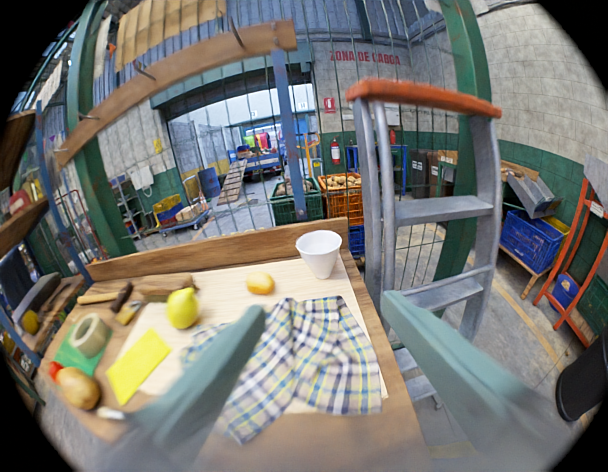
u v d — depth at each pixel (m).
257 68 2.206
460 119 0.389
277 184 1.664
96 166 0.317
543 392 0.318
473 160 0.397
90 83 0.172
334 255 0.326
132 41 0.155
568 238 0.520
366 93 0.241
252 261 0.451
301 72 2.385
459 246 0.539
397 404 0.159
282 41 0.233
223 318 0.305
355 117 0.323
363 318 0.280
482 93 0.284
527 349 0.614
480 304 0.406
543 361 0.473
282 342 0.235
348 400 0.171
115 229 0.419
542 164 0.896
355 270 0.383
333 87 2.613
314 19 1.890
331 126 2.985
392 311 0.096
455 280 0.360
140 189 3.070
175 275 0.349
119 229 0.438
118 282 0.430
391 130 2.954
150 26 0.149
